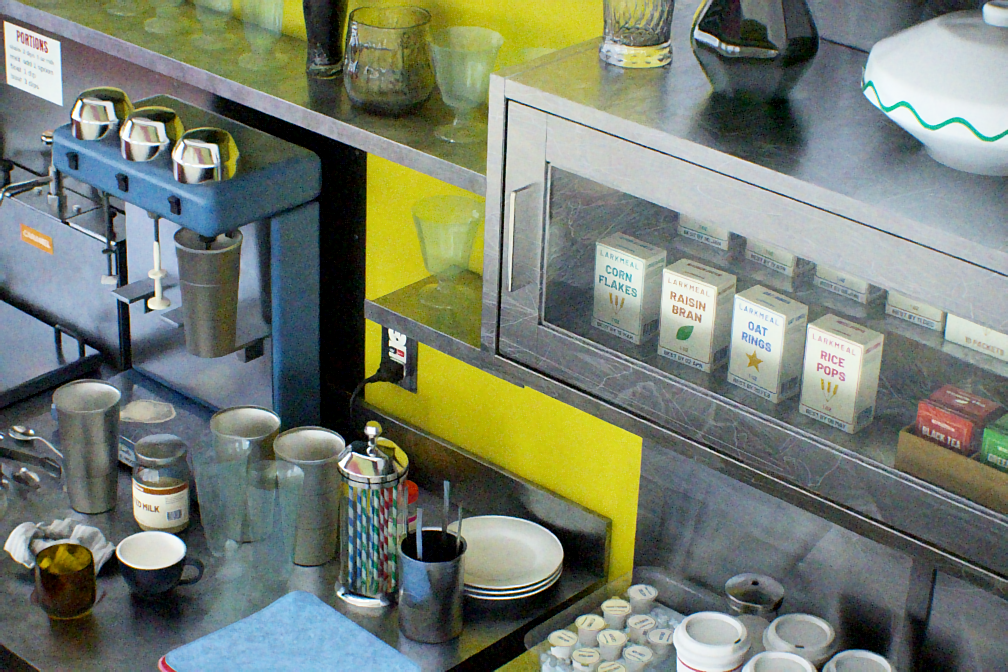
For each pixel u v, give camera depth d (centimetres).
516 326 249.4
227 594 299.2
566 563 309.0
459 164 274.4
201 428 330.3
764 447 230.1
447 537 292.1
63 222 353.9
